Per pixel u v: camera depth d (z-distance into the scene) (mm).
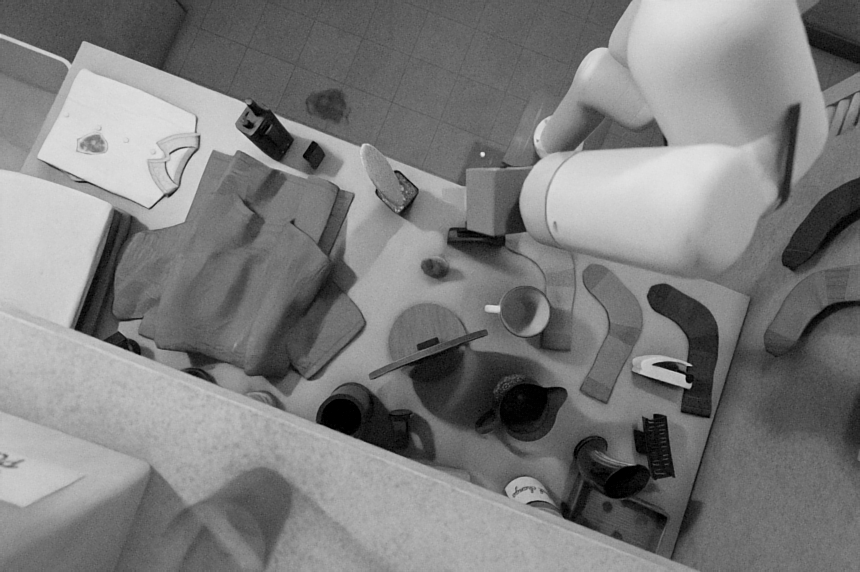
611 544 299
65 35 1320
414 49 1764
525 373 767
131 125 774
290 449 293
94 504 239
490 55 1772
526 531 293
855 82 938
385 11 1774
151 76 791
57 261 692
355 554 289
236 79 1730
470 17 1783
